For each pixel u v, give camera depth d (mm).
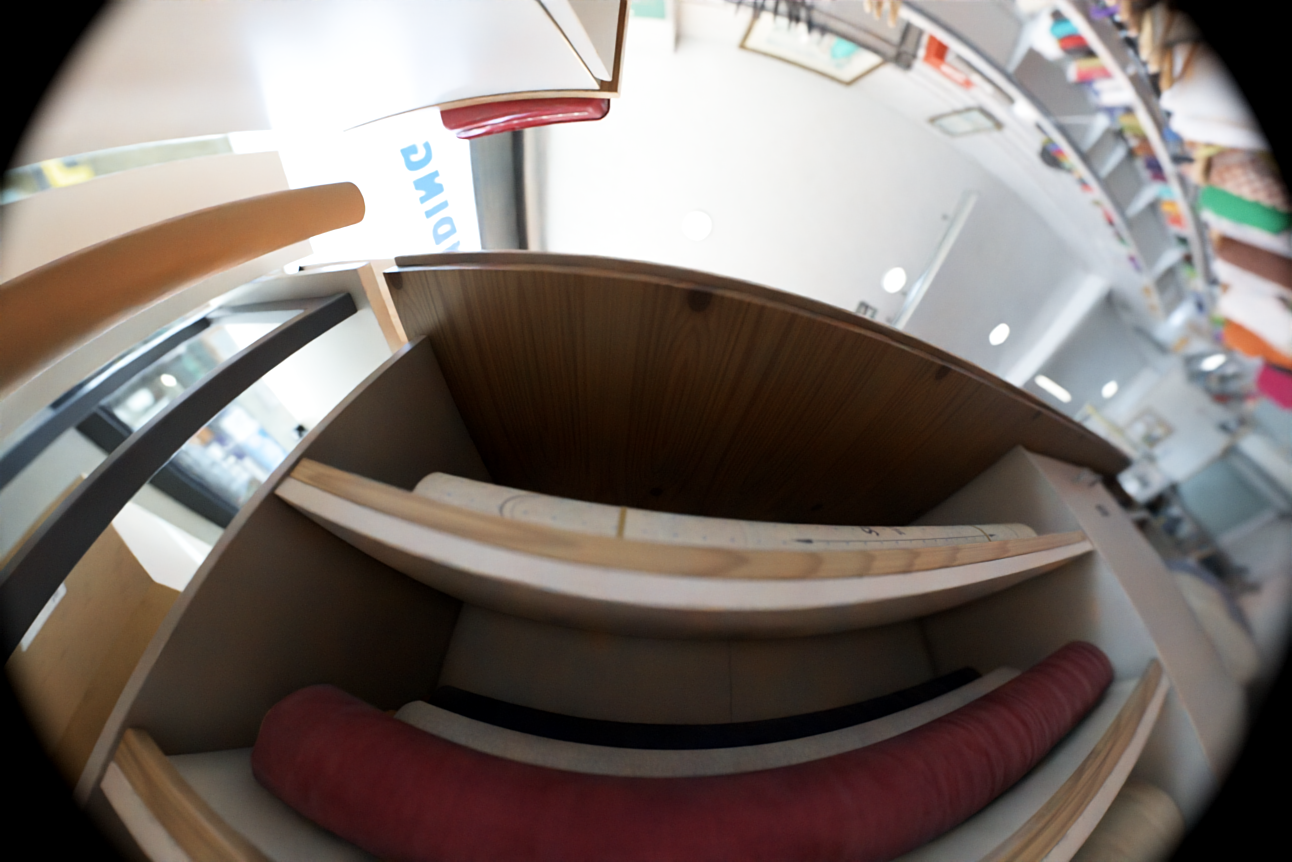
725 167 1422
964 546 172
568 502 236
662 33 758
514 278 247
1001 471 362
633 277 247
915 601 178
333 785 53
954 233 1221
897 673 384
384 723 104
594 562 150
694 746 224
